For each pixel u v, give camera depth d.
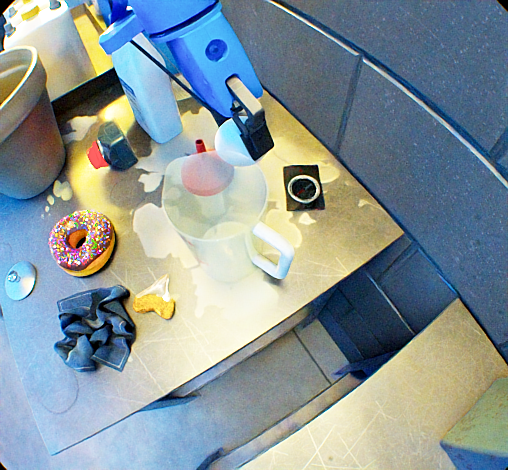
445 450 0.317
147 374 0.388
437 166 0.342
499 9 0.172
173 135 0.553
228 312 0.421
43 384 0.379
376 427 0.347
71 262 0.413
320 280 0.435
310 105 0.510
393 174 0.422
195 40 0.243
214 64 0.261
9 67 0.440
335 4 0.331
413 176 0.388
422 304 0.514
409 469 0.318
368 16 0.302
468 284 0.384
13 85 0.467
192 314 0.422
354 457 0.332
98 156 0.491
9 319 0.422
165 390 0.378
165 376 0.386
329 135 0.511
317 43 0.403
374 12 0.292
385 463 0.325
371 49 0.330
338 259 0.447
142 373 0.388
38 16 0.474
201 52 0.251
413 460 0.323
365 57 0.350
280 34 0.462
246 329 0.410
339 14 0.336
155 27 0.238
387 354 0.691
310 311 1.012
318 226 0.471
